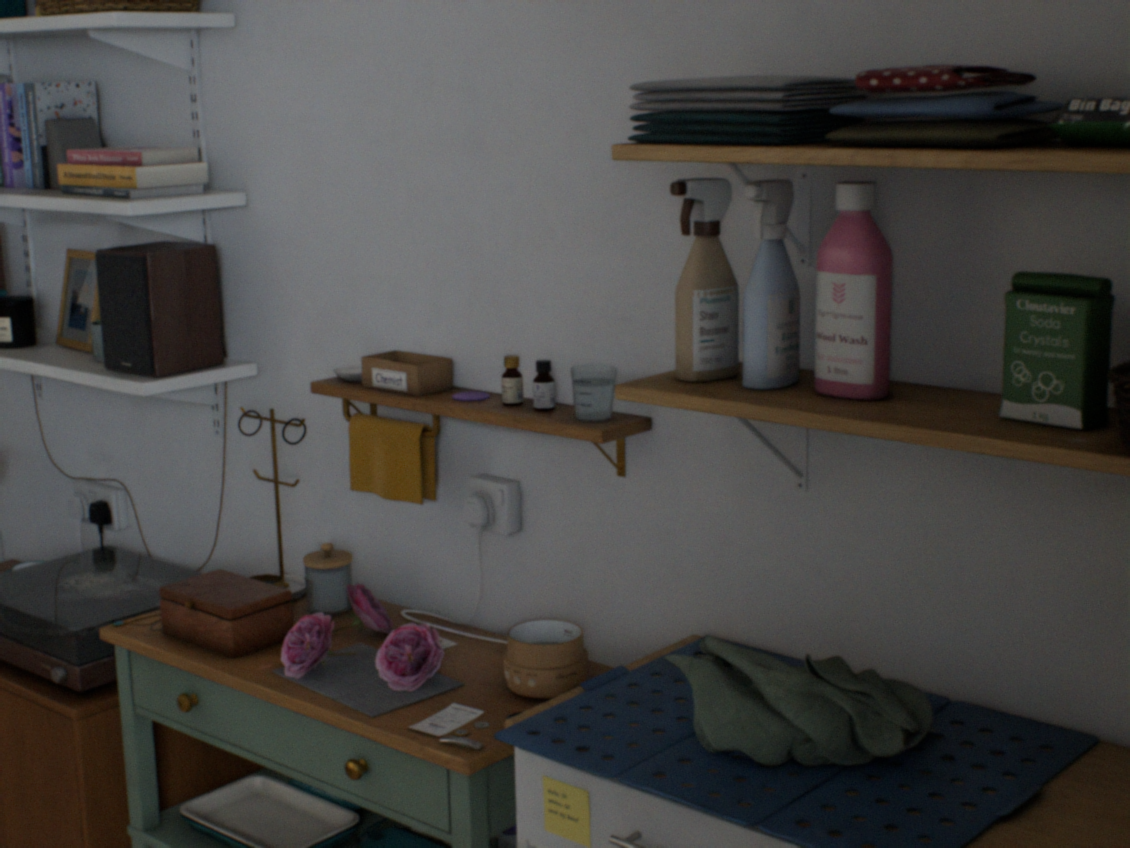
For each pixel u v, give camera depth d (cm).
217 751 300.2
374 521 284.0
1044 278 180.8
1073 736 197.4
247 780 285.2
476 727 224.9
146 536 332.5
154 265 277.6
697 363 210.0
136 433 328.1
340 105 270.3
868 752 190.7
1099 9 183.8
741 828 183.0
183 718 260.4
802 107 192.0
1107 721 199.0
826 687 189.3
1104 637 197.3
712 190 207.7
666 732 201.2
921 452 209.4
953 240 201.0
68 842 285.9
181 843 270.3
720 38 218.2
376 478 265.9
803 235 214.8
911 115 178.4
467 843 219.3
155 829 275.6
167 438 321.2
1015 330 182.7
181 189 283.8
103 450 337.4
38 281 342.1
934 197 201.6
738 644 231.1
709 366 210.6
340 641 260.1
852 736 189.3
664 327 233.5
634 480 242.6
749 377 205.5
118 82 310.4
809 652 227.0
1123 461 167.1
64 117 305.1
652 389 207.1
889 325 196.8
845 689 191.9
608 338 240.9
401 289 268.6
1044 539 200.2
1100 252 188.9
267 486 302.5
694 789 185.2
